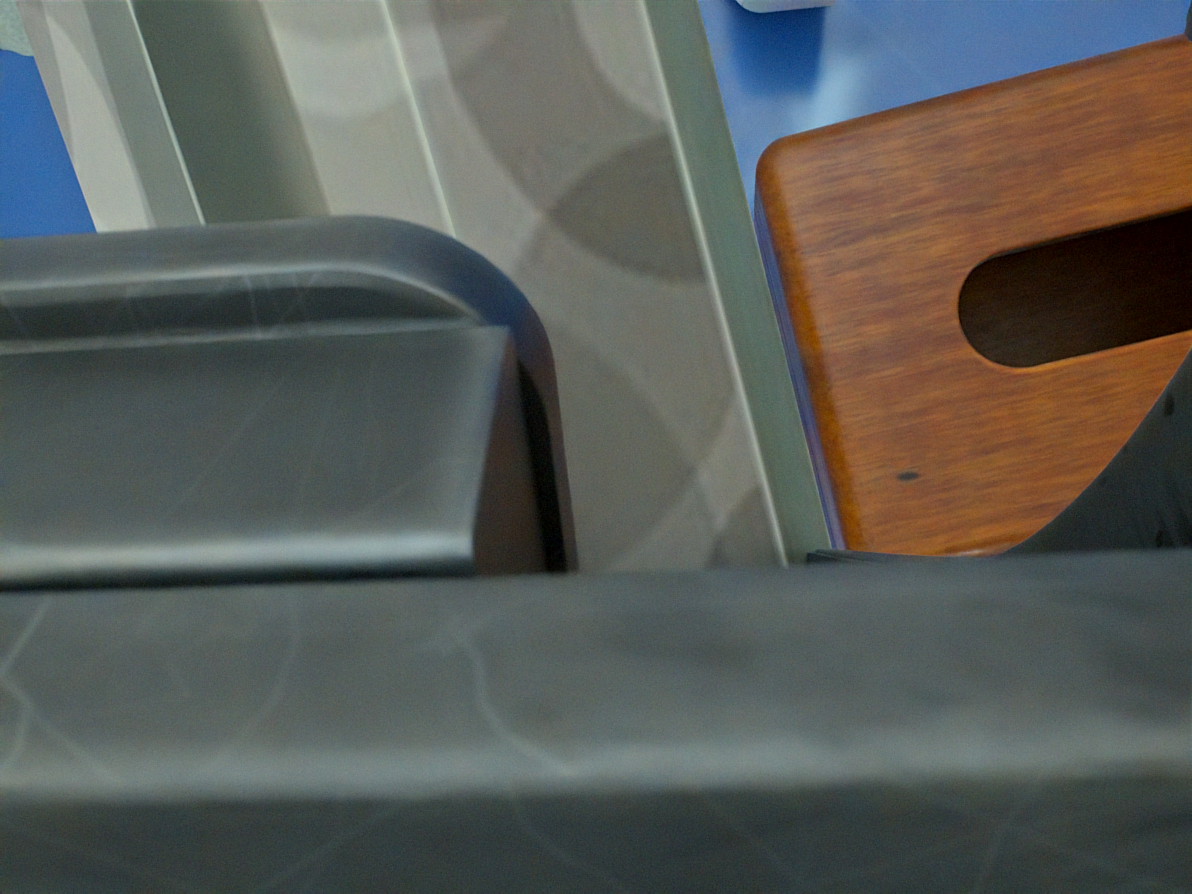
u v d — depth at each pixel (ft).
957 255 1.024
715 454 0.435
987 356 1.312
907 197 1.034
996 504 1.006
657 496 0.412
